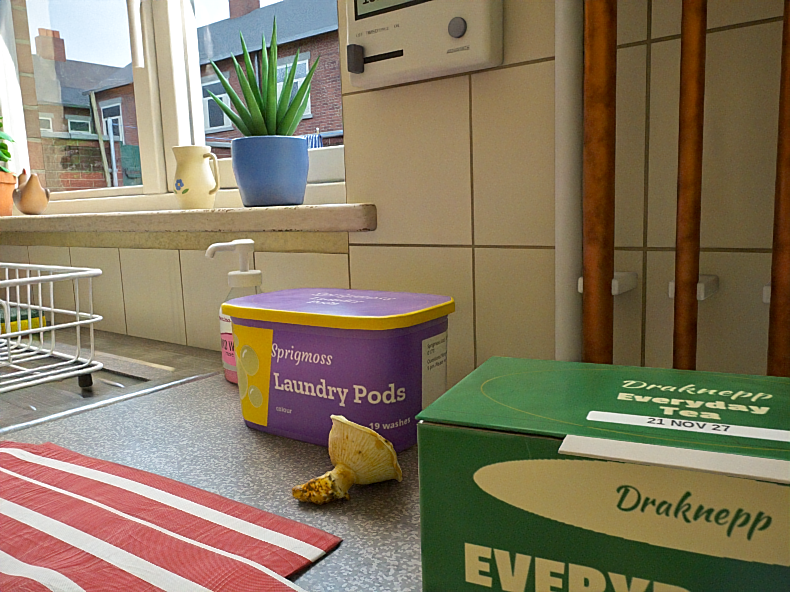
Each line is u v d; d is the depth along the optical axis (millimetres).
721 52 435
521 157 534
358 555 333
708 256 457
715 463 151
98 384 700
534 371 237
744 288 446
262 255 747
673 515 165
